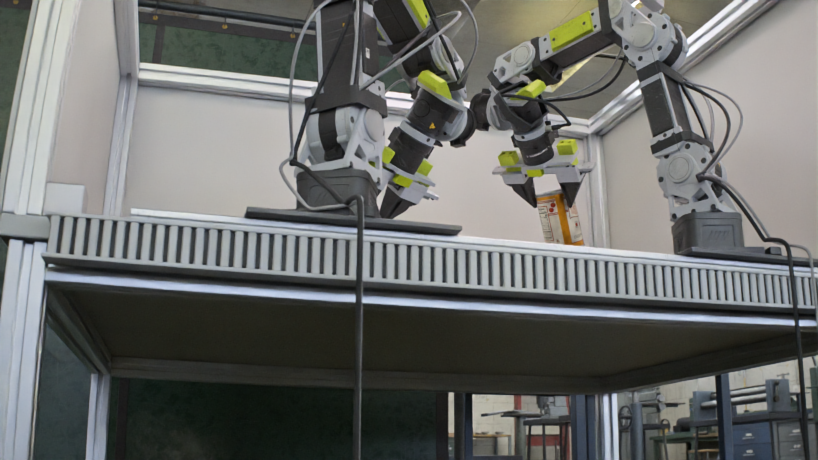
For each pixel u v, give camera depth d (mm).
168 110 1820
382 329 1215
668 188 1101
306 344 1378
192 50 2207
